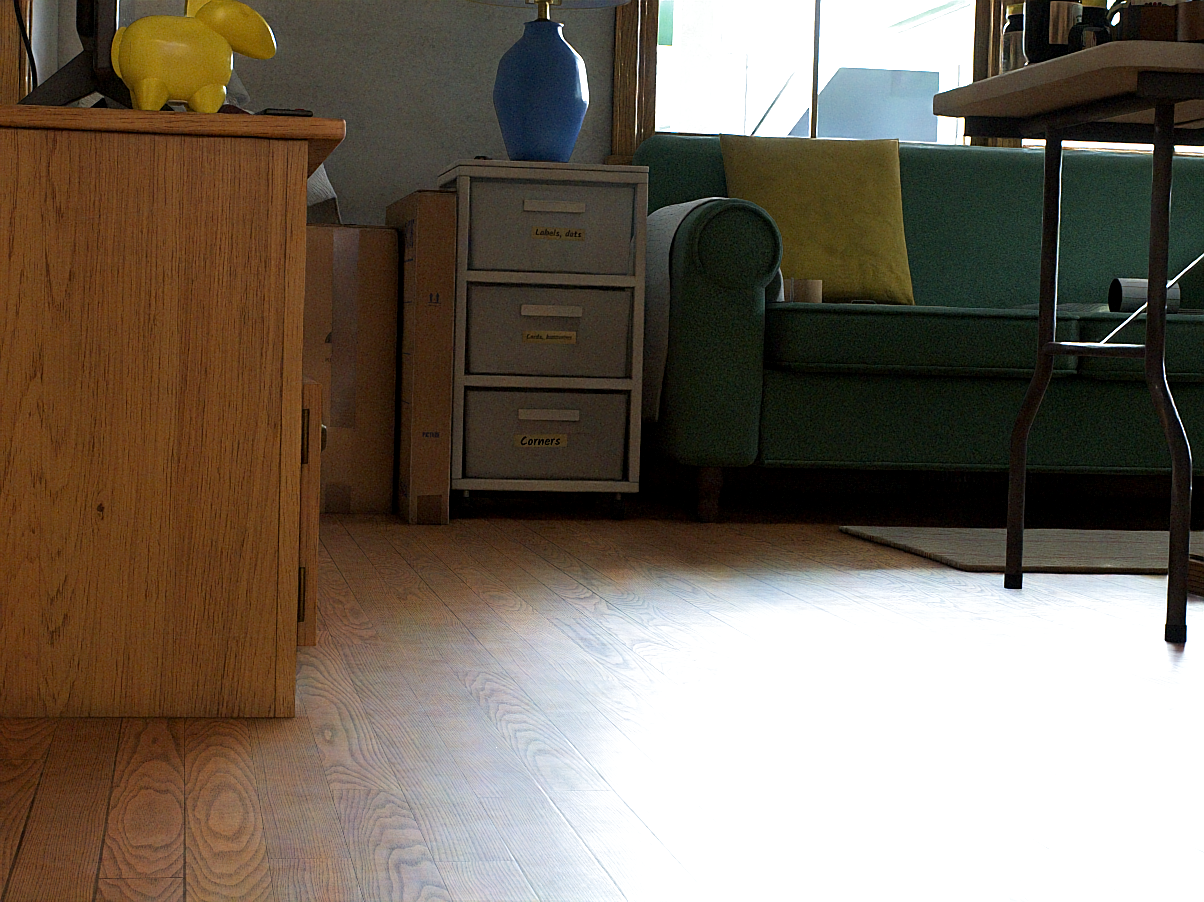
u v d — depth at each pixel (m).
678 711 2.359
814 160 5.306
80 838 1.710
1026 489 5.791
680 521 4.714
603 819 1.830
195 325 2.221
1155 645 2.986
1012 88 3.261
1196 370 4.809
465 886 1.598
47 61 4.975
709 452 4.662
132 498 2.220
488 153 5.532
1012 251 5.493
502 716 2.298
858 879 1.653
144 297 2.212
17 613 2.208
